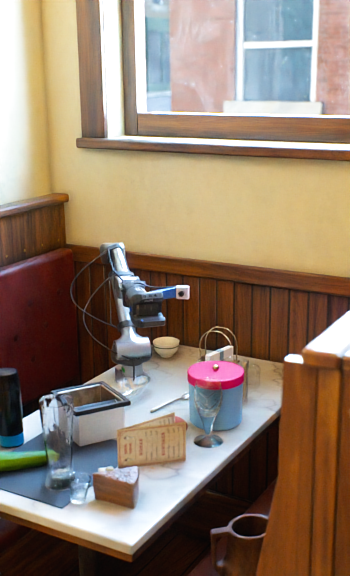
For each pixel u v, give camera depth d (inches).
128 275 96.58
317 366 51.46
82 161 112.77
